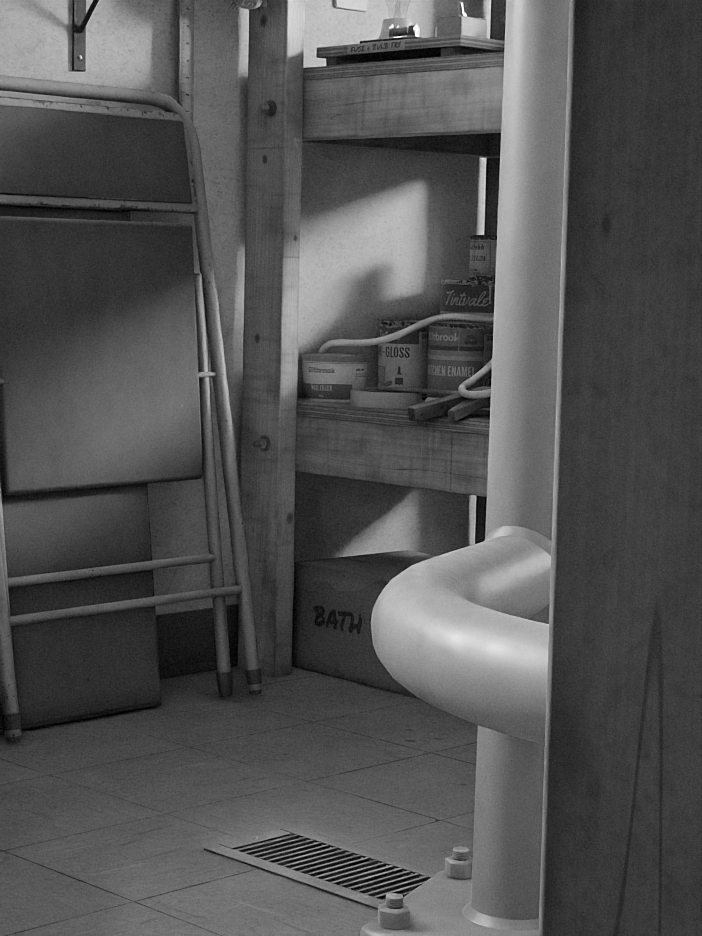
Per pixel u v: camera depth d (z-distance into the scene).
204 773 2.512
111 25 2.901
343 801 2.396
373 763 2.582
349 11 3.236
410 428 2.912
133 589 2.838
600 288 0.316
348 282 3.289
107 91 2.826
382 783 2.483
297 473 3.246
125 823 2.281
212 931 1.920
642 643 0.314
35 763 2.543
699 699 0.306
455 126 2.816
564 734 0.326
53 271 2.711
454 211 3.455
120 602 2.753
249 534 3.123
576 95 0.317
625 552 0.315
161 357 2.851
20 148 2.703
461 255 3.478
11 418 2.660
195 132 2.940
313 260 3.228
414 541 3.458
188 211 2.918
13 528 2.697
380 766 2.567
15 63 2.790
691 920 0.310
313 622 3.146
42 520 2.731
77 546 2.771
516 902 1.838
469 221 3.485
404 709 2.901
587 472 0.320
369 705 2.922
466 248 3.485
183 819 2.303
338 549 3.328
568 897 0.327
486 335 3.120
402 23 3.064
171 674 3.085
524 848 1.833
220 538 2.926
